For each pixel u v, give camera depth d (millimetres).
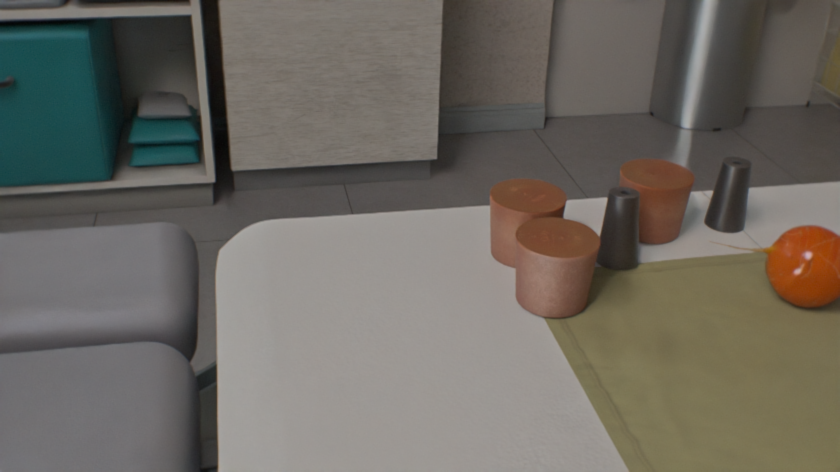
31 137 1994
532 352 532
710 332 554
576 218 681
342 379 506
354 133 2204
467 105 2631
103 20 2132
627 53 2732
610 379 511
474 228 663
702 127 2711
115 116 2222
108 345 536
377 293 584
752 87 2870
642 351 535
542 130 2687
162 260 616
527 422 478
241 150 2169
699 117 2698
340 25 2074
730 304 582
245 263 621
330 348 531
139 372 508
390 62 2138
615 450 461
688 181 636
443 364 520
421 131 2236
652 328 556
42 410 478
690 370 520
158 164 2155
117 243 633
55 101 1968
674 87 2702
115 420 473
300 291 583
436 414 482
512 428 474
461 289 590
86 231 647
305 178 2305
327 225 662
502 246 611
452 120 2624
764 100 2901
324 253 626
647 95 2811
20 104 1956
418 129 2232
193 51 2373
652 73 2779
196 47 1985
